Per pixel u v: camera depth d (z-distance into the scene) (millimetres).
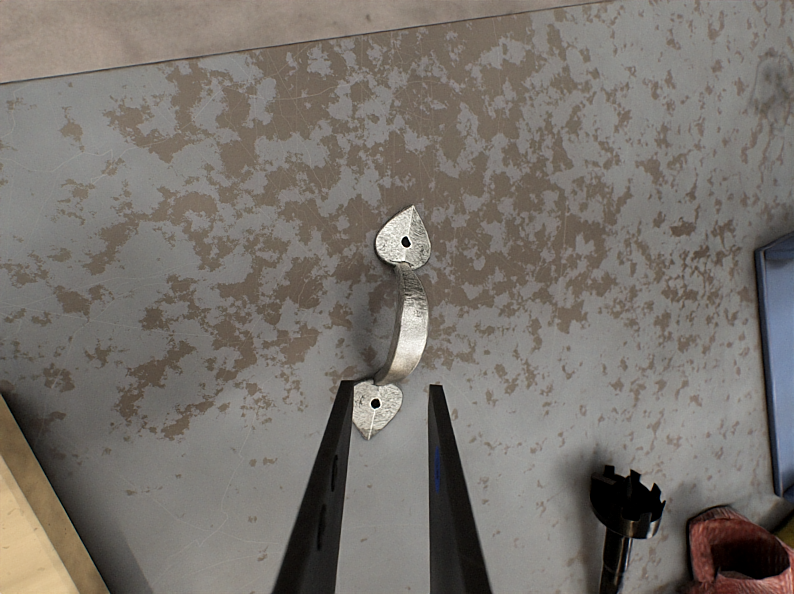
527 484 218
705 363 267
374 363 176
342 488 105
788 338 292
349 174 163
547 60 193
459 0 751
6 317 127
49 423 134
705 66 236
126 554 147
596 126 209
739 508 303
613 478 235
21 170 124
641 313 238
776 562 248
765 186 271
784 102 269
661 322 246
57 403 134
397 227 171
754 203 269
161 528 150
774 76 262
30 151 124
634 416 246
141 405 144
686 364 260
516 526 219
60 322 132
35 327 130
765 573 257
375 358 176
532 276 204
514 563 221
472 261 190
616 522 208
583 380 226
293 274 159
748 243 271
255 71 146
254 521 164
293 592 56
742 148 257
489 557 214
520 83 189
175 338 145
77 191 130
